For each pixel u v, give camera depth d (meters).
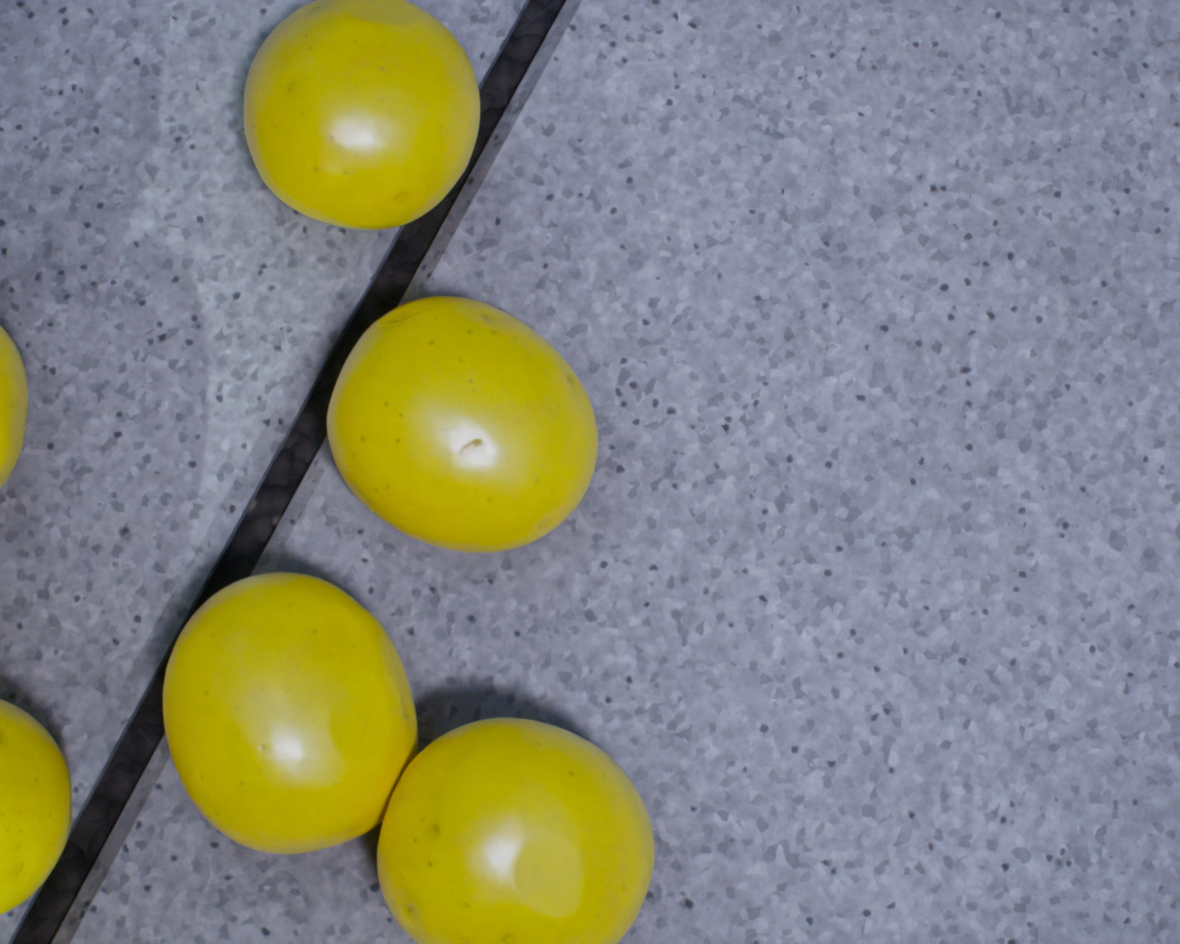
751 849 0.522
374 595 0.536
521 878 0.473
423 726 0.529
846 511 0.543
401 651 0.533
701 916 0.518
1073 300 0.557
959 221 0.562
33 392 0.548
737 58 0.572
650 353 0.552
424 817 0.478
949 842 0.523
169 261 0.557
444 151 0.526
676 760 0.527
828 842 0.523
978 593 0.538
